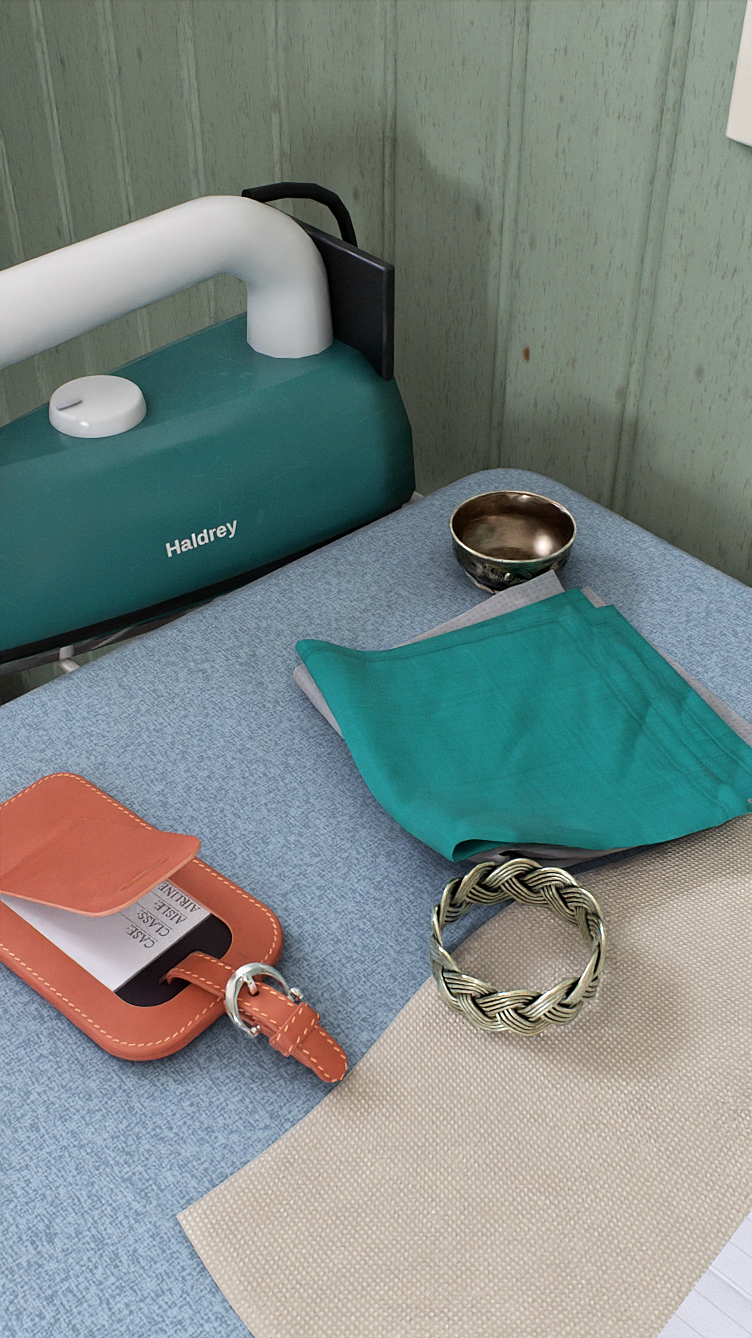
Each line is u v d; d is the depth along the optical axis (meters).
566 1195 0.347
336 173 0.710
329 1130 0.361
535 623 0.514
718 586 0.544
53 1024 0.388
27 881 0.409
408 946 0.408
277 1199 0.347
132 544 0.531
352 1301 0.327
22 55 0.903
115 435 0.529
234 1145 0.359
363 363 0.578
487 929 0.411
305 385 0.563
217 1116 0.365
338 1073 0.369
